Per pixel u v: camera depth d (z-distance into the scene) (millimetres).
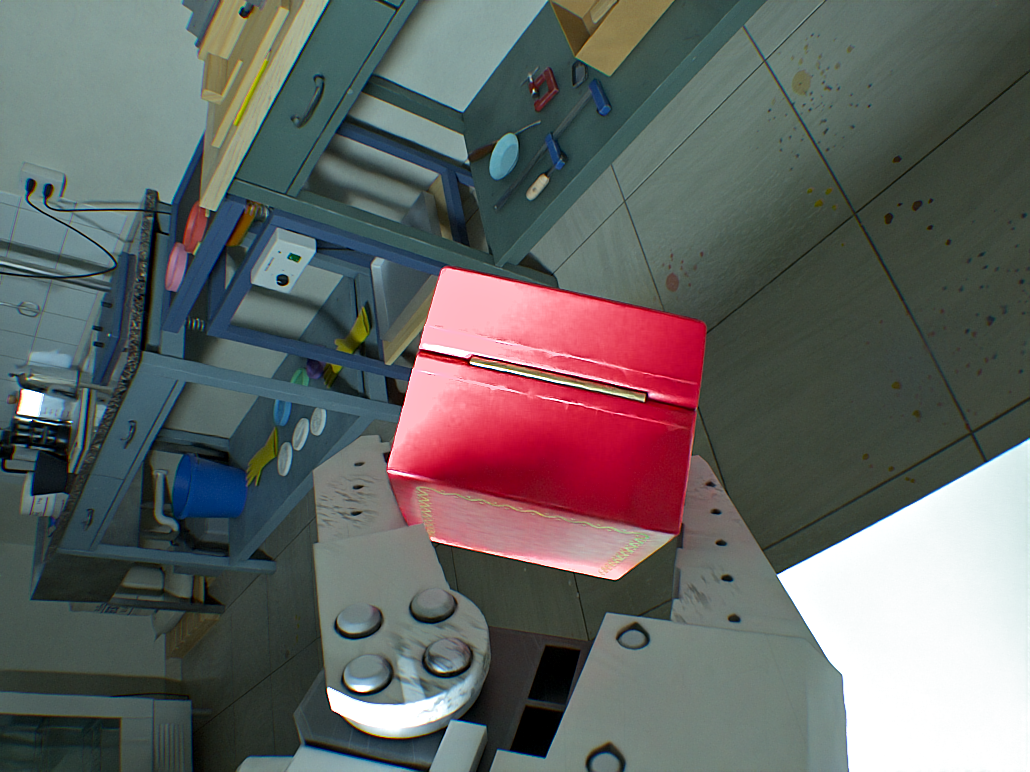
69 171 2141
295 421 2787
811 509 1339
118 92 1972
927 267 1242
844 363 1339
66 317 2617
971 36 1231
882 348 1285
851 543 315
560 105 1823
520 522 140
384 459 165
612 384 136
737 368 1528
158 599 3822
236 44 1523
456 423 132
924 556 289
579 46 1685
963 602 274
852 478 1287
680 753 88
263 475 2954
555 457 131
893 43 1357
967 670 267
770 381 1459
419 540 120
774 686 96
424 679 95
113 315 2114
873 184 1350
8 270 2387
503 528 148
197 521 3400
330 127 1504
